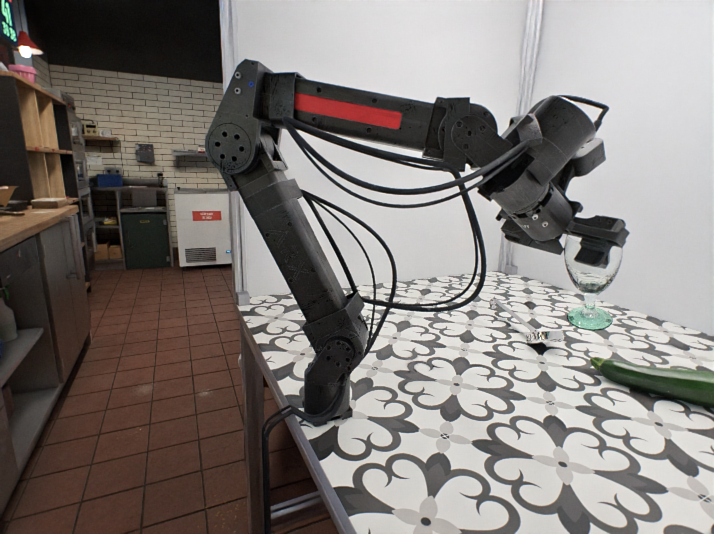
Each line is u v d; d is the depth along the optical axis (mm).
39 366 1858
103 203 4566
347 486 413
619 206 993
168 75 4540
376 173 1069
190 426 1842
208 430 1818
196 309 3326
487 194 433
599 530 370
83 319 2402
